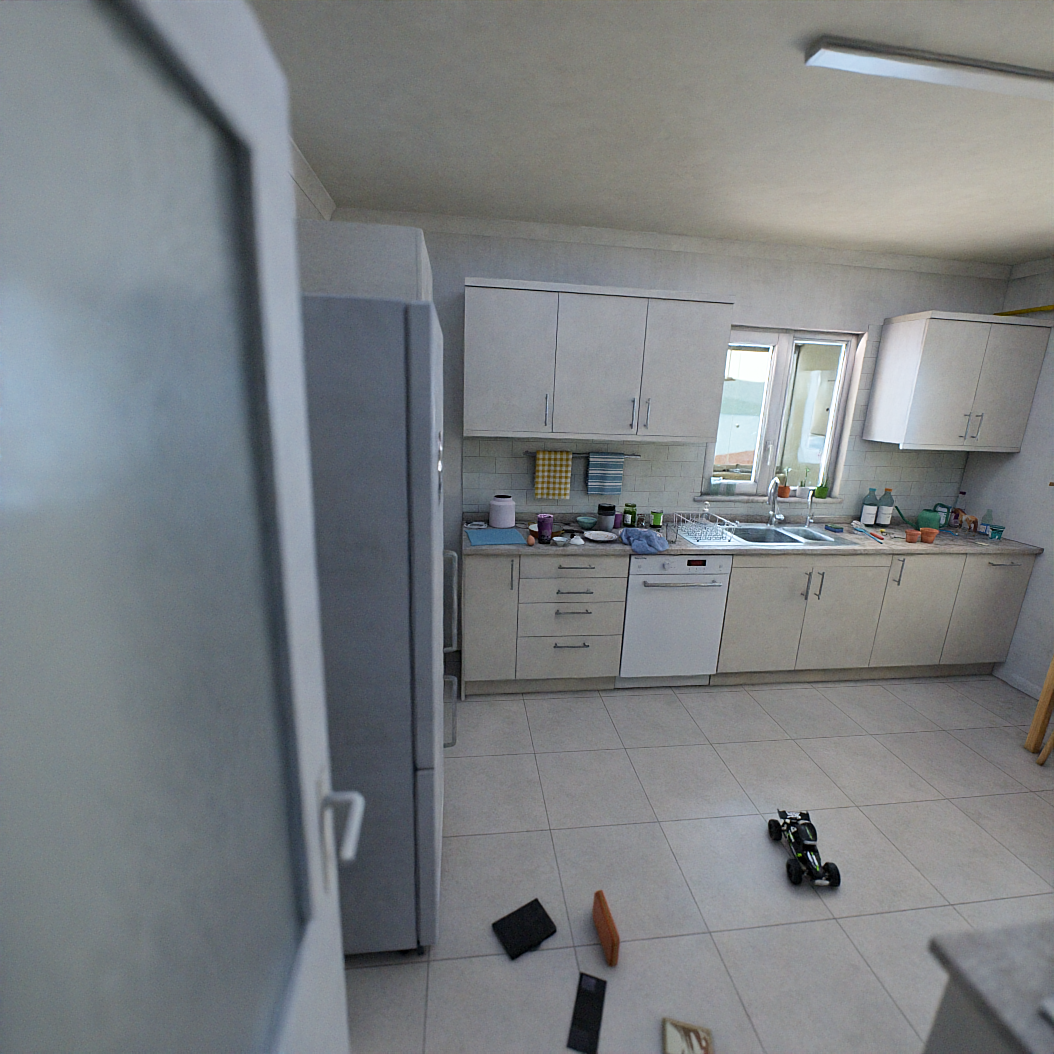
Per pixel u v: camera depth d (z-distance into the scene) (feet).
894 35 4.188
